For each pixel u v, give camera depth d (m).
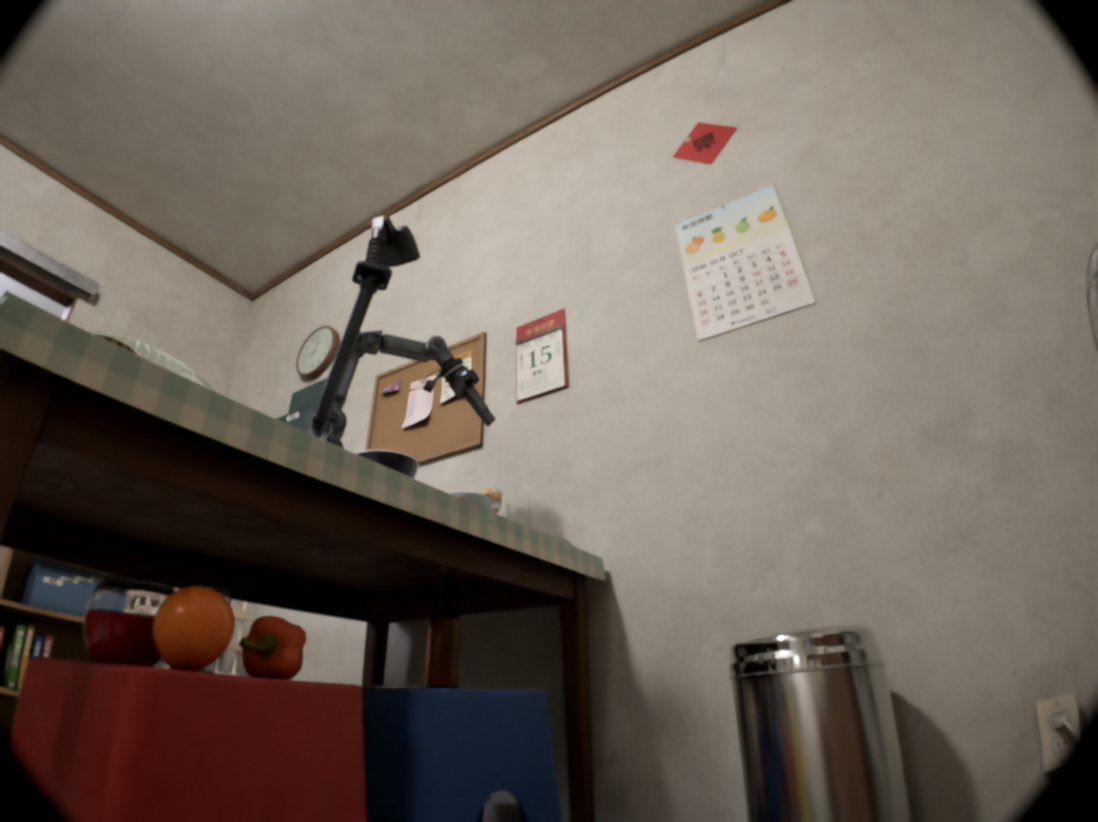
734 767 1.016
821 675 0.773
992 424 1.014
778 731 0.771
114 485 0.786
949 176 1.259
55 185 2.345
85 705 0.434
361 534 0.778
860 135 1.446
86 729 0.417
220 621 0.529
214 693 0.476
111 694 0.422
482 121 2.295
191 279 2.906
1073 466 0.904
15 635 1.627
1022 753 0.771
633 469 1.411
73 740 0.419
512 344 1.847
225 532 1.000
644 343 1.556
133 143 2.268
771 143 1.605
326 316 2.627
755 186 1.572
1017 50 1.268
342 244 2.861
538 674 1.318
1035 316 1.038
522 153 2.297
